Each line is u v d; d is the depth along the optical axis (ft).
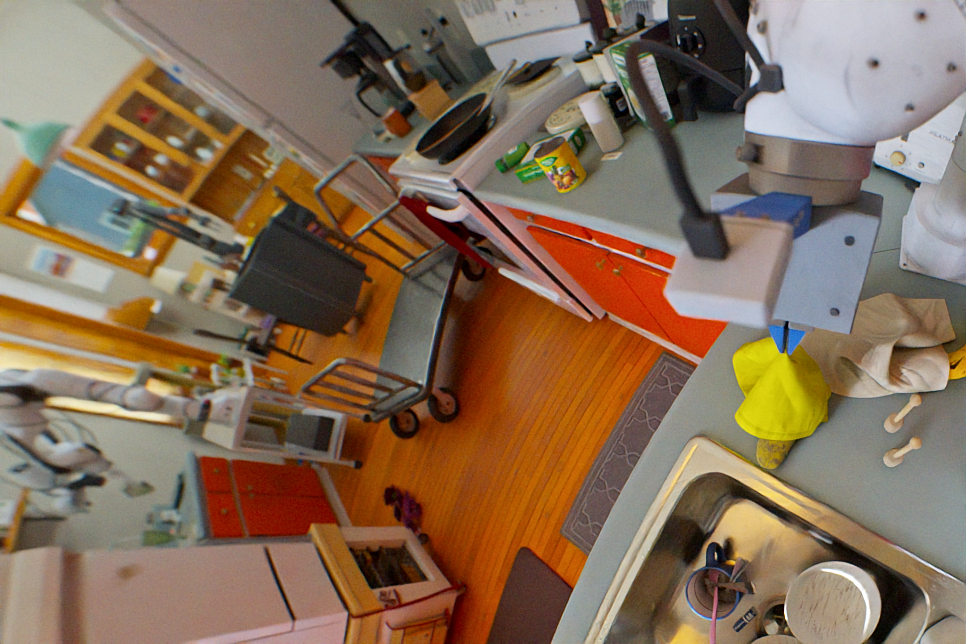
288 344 4.612
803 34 0.206
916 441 1.002
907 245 1.442
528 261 2.675
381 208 2.875
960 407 1.394
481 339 4.391
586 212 1.548
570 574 3.922
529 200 1.590
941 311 1.449
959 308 1.459
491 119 1.532
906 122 0.297
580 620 1.260
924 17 0.168
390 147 1.697
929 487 1.349
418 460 4.094
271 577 1.204
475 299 4.518
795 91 0.282
